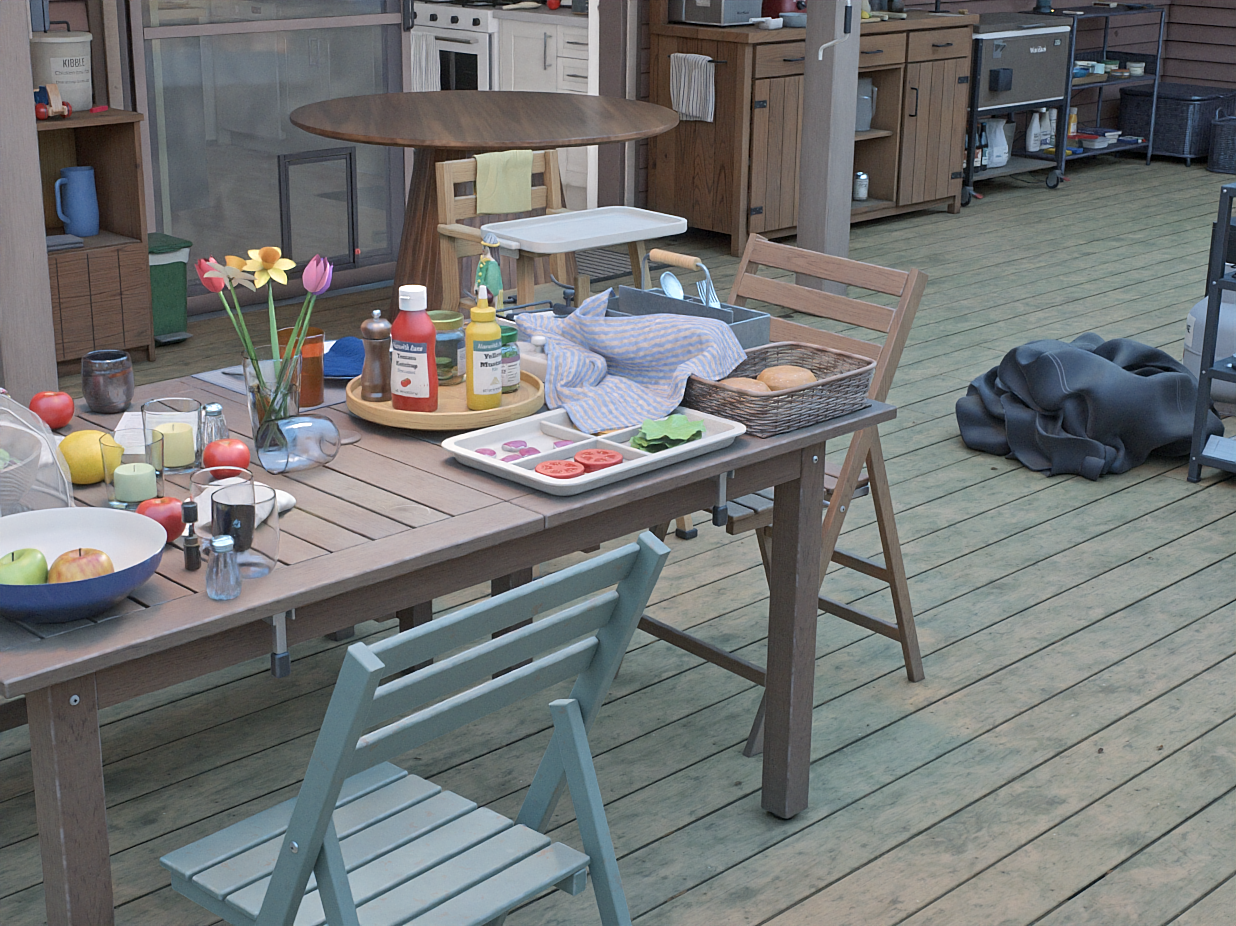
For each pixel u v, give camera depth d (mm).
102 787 2164
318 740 1803
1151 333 6575
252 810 3208
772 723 3148
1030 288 7248
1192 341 5591
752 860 3069
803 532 3018
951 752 3452
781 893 2972
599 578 2011
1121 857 3093
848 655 3868
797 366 3087
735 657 3488
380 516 2462
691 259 3058
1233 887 3007
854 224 8488
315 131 5841
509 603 1896
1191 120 10159
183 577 2247
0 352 4497
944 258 7780
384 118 6063
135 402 2958
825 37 6451
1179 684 3758
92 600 2057
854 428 2924
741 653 3872
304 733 3495
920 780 3345
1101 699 3679
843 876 3030
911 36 8194
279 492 2481
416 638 1801
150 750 3418
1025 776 3366
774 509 3040
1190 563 4404
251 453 2713
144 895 2948
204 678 3720
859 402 2956
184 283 6235
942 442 5305
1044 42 9082
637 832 3152
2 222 4409
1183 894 2985
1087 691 3714
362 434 2810
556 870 2136
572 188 8605
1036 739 3507
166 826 3152
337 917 1893
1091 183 9671
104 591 2059
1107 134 10094
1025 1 9797
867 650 3893
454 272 4352
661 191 7987
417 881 2110
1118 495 4876
